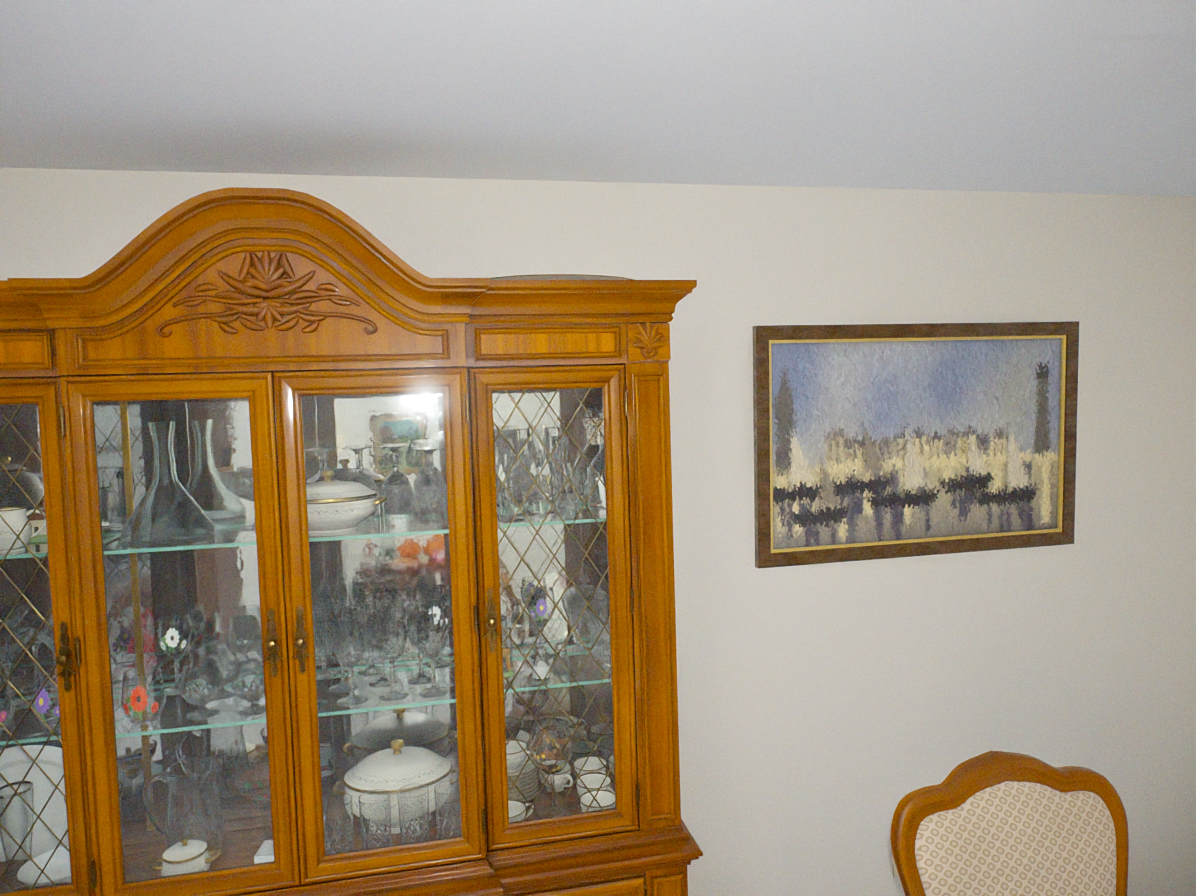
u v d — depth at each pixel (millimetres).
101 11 1230
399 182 2167
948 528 2545
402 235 2175
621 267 2302
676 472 2365
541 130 1831
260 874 1792
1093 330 2631
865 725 2531
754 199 2373
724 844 2453
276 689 1778
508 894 1896
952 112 1799
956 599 2576
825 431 2433
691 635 2399
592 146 1957
